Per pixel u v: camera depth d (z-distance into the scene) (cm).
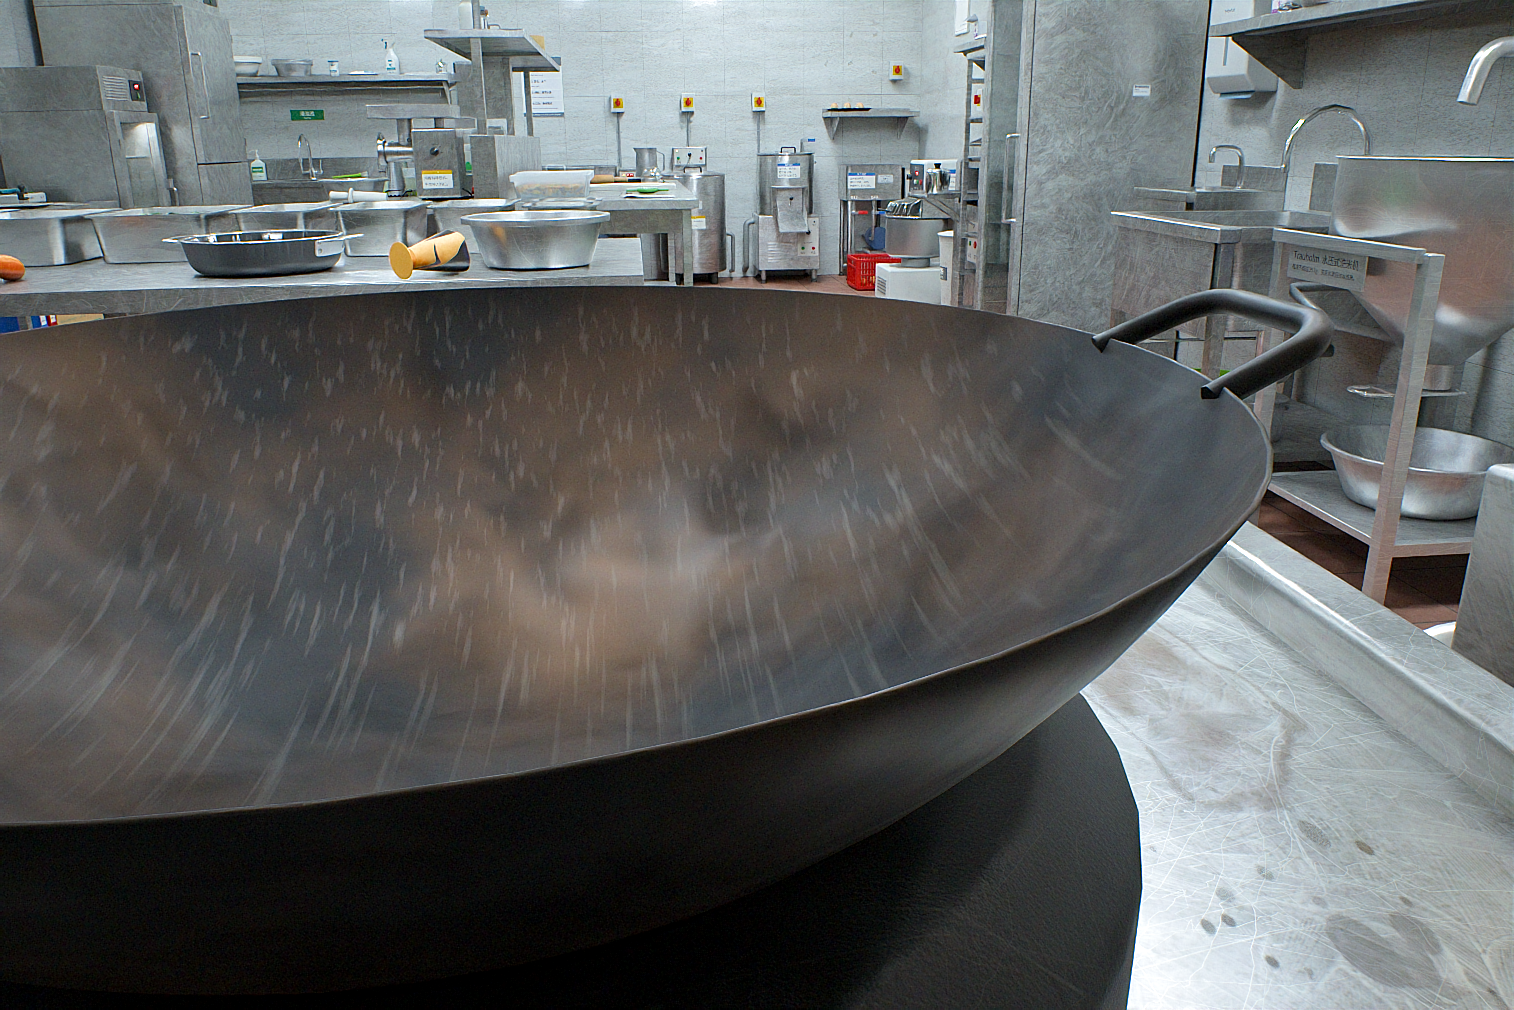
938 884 28.3
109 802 34.9
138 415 50.0
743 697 42.8
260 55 788.6
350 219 231.8
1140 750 48.6
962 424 47.6
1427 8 302.6
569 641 48.7
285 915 15.2
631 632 48.6
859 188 823.6
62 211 251.8
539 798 14.0
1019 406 45.5
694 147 835.8
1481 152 286.6
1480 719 45.1
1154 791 45.6
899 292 674.4
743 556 50.3
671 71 823.0
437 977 20.9
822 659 42.7
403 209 232.0
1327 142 351.8
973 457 46.0
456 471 55.4
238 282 194.8
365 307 57.5
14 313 187.3
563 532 53.7
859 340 53.8
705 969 25.5
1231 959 36.1
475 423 56.9
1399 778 46.1
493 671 47.2
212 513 49.6
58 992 24.7
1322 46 351.5
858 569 46.2
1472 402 294.7
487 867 15.2
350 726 43.2
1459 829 42.6
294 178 815.1
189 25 572.9
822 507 50.2
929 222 664.3
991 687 17.3
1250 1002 34.3
